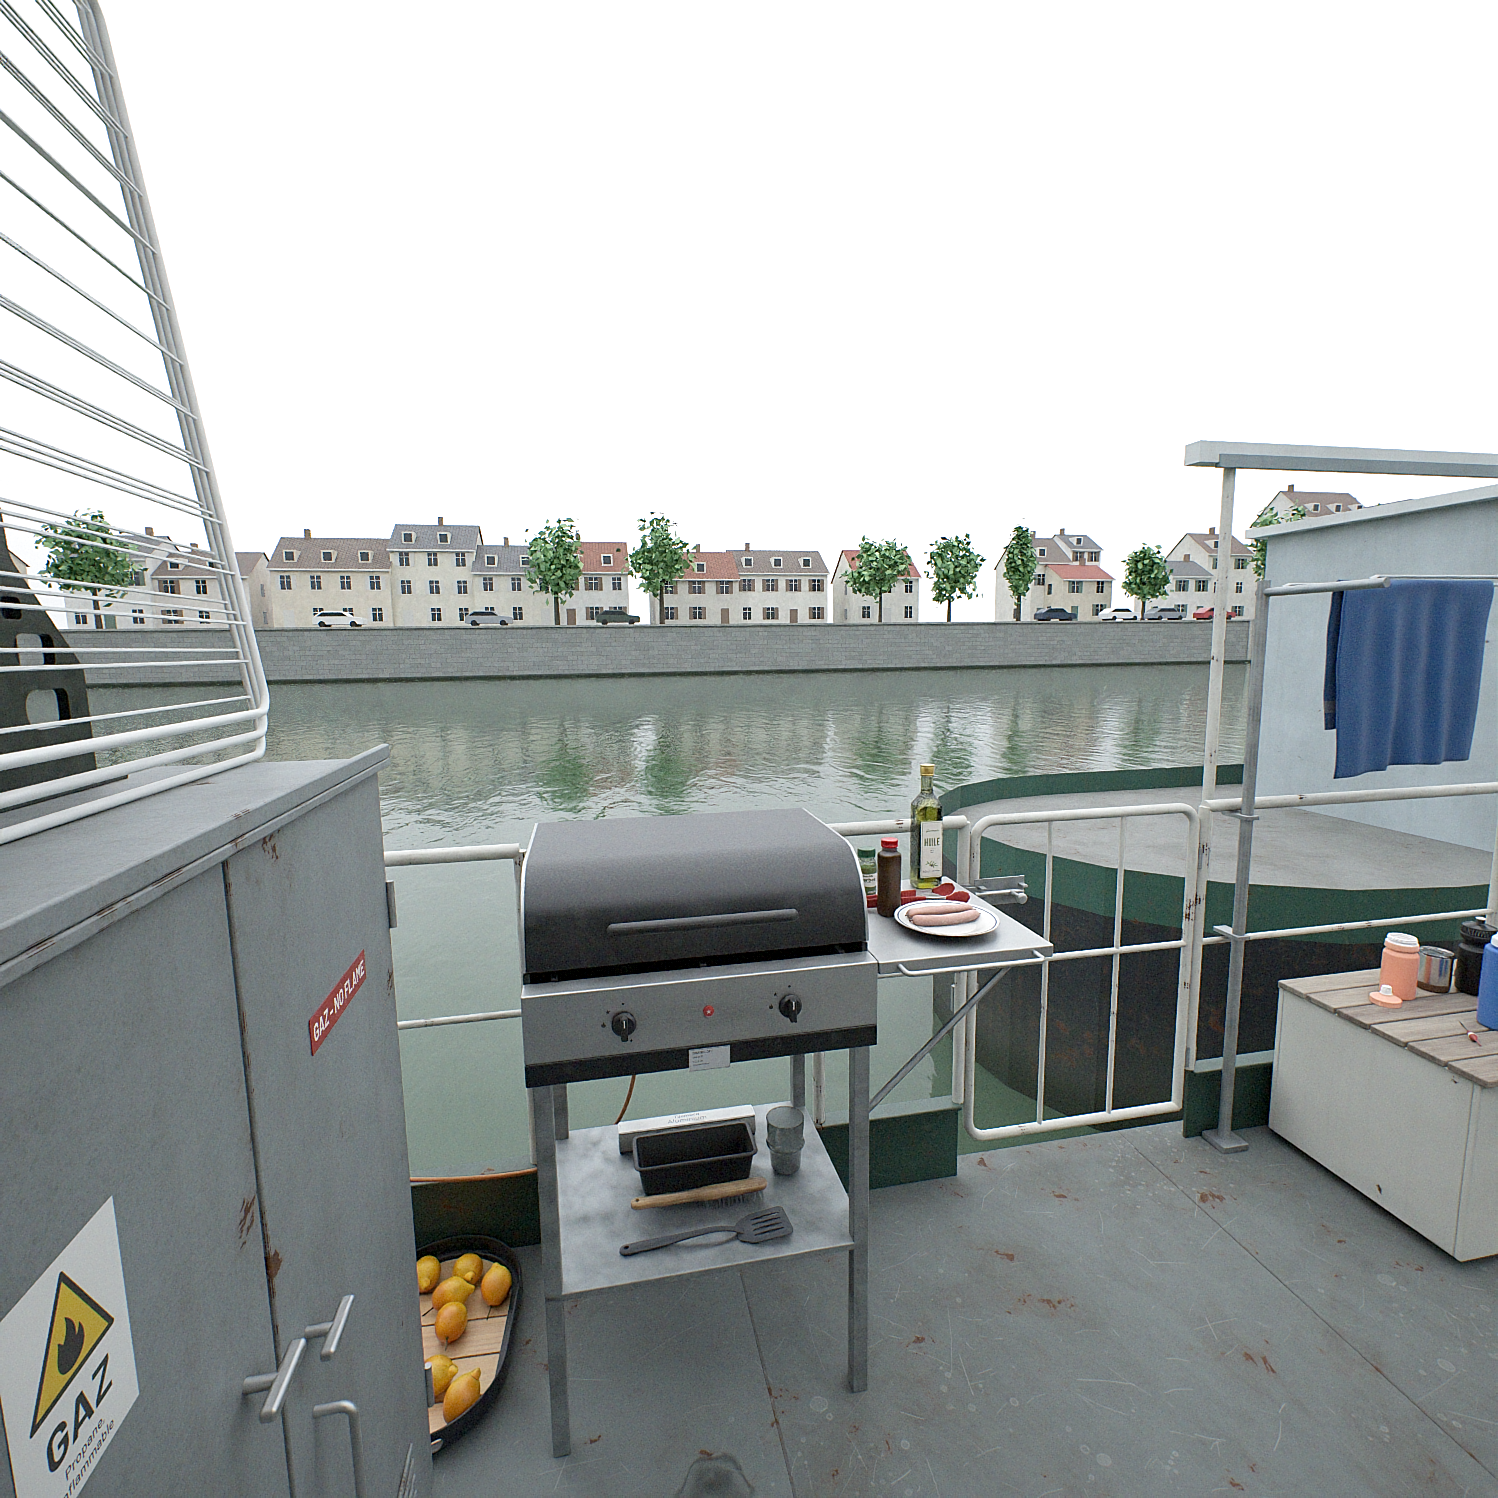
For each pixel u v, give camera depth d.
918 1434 1.379
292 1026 0.765
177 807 0.772
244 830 0.648
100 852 0.599
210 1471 0.579
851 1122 1.397
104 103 0.996
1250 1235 1.829
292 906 0.778
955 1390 1.460
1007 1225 1.872
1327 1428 1.379
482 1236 1.781
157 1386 0.517
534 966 1.266
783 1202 1.519
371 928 1.042
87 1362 0.449
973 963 1.380
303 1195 0.775
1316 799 2.121
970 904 1.574
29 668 0.665
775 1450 1.356
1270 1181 2.011
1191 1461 1.327
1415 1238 1.813
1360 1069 1.912
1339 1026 1.962
